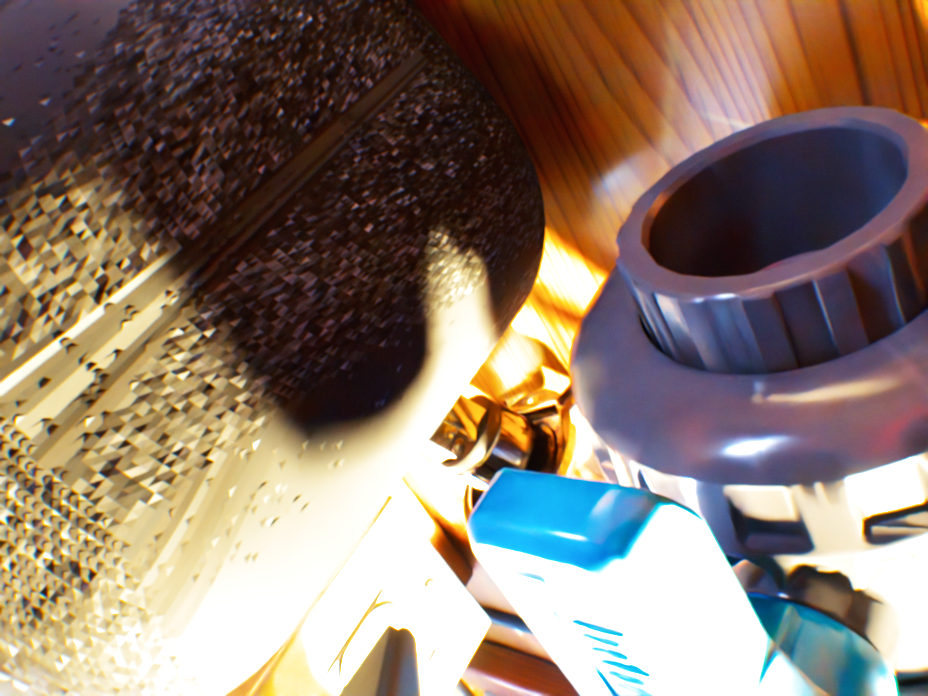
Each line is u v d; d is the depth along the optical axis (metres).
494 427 0.216
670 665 0.079
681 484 0.105
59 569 0.098
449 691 0.288
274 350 0.114
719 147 0.126
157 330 0.106
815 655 0.106
